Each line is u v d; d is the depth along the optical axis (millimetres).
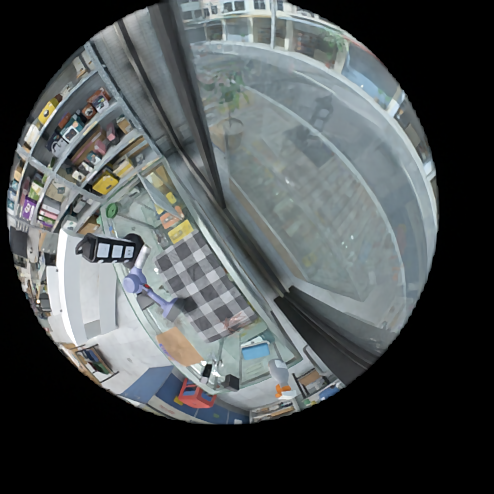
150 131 1355
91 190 1143
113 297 1191
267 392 632
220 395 678
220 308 403
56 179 584
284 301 999
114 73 551
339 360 168
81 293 1283
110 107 594
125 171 1200
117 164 1119
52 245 862
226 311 398
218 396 667
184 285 439
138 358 943
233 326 376
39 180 474
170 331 378
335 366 151
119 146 918
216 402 538
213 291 424
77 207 1132
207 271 448
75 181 861
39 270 690
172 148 1781
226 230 1437
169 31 104
